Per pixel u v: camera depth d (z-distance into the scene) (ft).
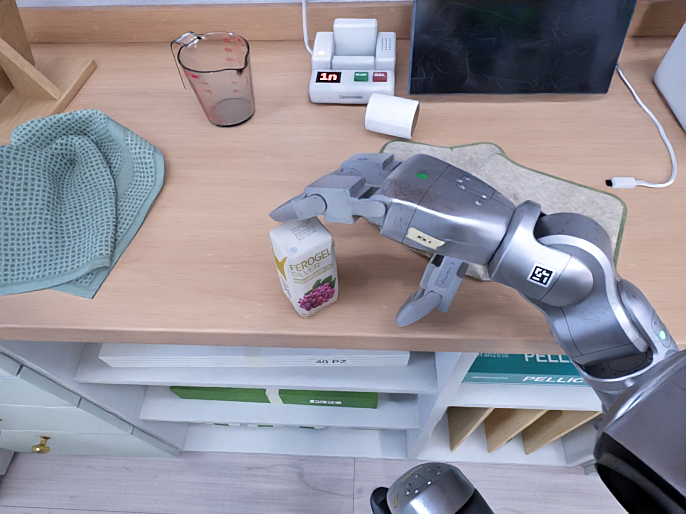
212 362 2.170
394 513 1.849
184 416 2.868
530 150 1.702
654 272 1.381
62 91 1.960
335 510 3.627
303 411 2.858
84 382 2.257
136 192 1.641
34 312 1.383
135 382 2.219
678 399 0.493
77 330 1.358
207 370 2.215
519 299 1.346
